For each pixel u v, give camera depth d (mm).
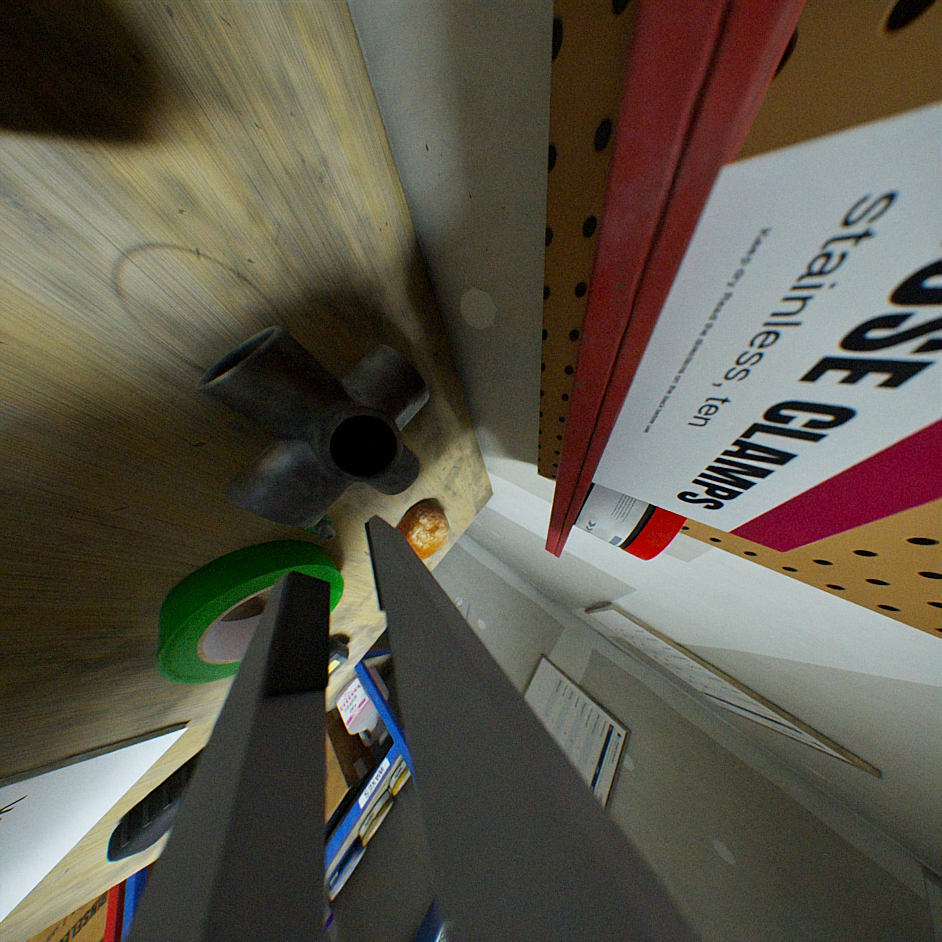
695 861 746
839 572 157
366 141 138
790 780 799
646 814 819
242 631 191
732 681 485
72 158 83
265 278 130
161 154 94
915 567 129
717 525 87
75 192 85
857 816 719
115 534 126
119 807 186
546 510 433
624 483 102
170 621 140
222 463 148
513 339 202
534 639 1218
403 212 168
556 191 106
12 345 88
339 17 113
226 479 153
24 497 102
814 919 655
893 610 154
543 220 132
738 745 868
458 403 306
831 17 56
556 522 156
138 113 88
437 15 102
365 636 366
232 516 164
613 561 419
